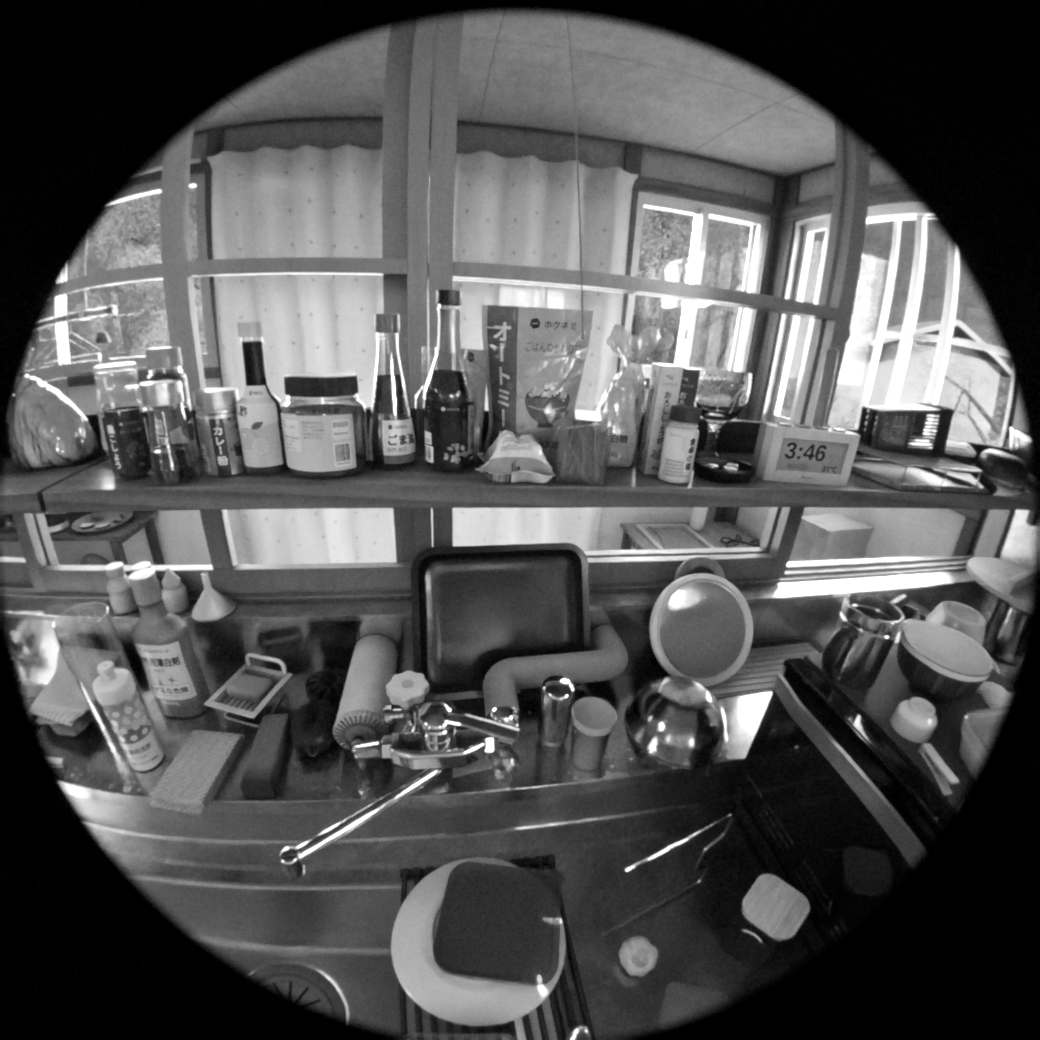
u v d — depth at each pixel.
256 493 0.527
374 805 0.589
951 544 1.319
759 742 0.687
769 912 0.494
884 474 0.762
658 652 0.866
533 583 0.878
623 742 0.755
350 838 0.667
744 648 0.897
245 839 0.641
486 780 0.675
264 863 0.617
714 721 0.722
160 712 0.732
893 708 0.536
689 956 0.532
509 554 0.862
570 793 0.688
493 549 0.844
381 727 0.681
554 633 0.885
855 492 0.656
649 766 0.710
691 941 0.552
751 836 0.689
